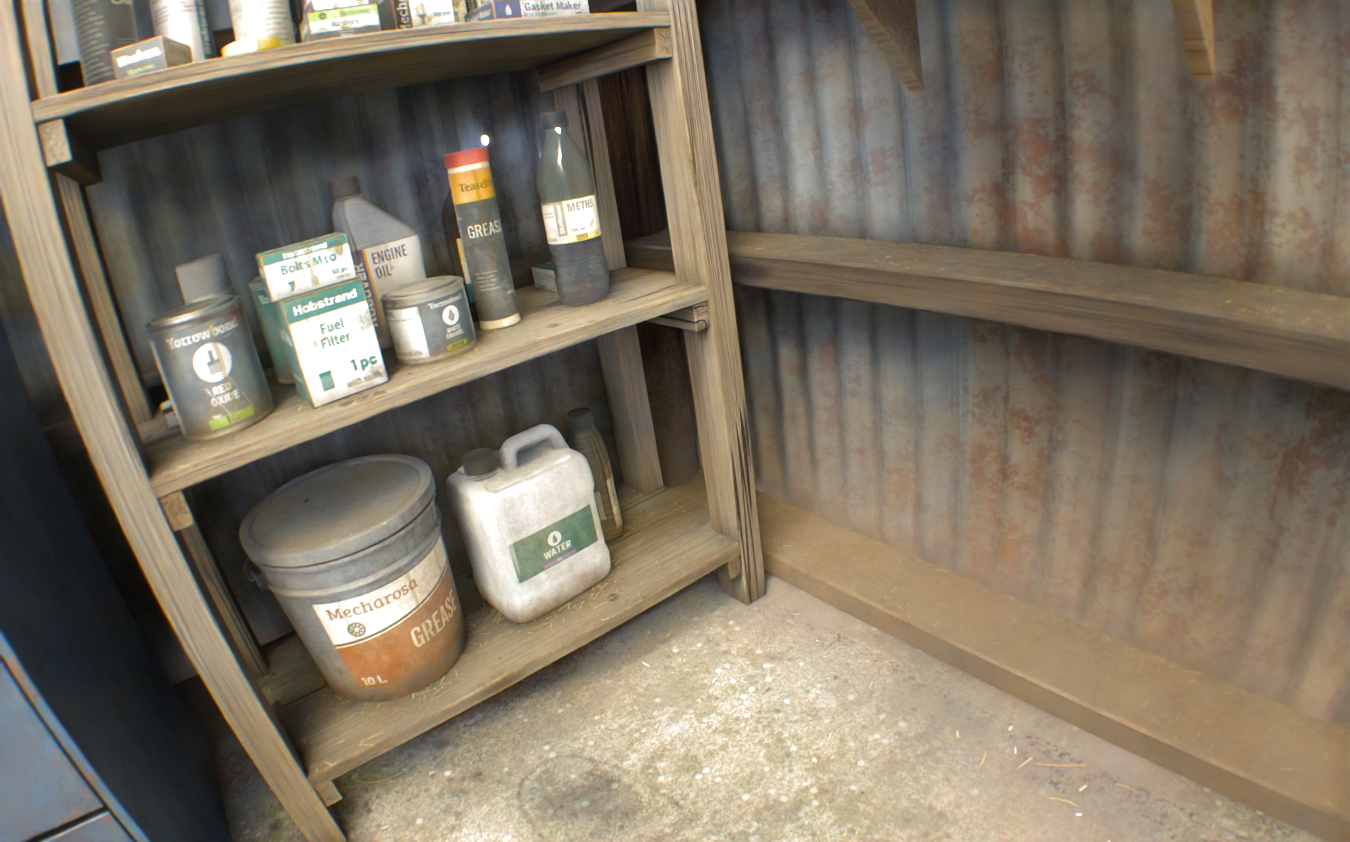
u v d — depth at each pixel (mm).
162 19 611
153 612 1016
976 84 805
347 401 721
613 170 1255
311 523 825
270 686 913
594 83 1074
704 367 1046
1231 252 644
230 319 664
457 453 1331
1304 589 672
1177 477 762
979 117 821
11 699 428
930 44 835
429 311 787
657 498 1308
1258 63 549
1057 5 685
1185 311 574
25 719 437
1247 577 730
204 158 932
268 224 1021
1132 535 847
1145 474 810
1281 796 599
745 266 1029
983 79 800
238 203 984
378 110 1090
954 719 883
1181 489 763
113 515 952
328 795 774
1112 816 688
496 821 823
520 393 1386
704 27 1110
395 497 865
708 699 994
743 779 850
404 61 737
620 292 1007
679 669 1062
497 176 1243
